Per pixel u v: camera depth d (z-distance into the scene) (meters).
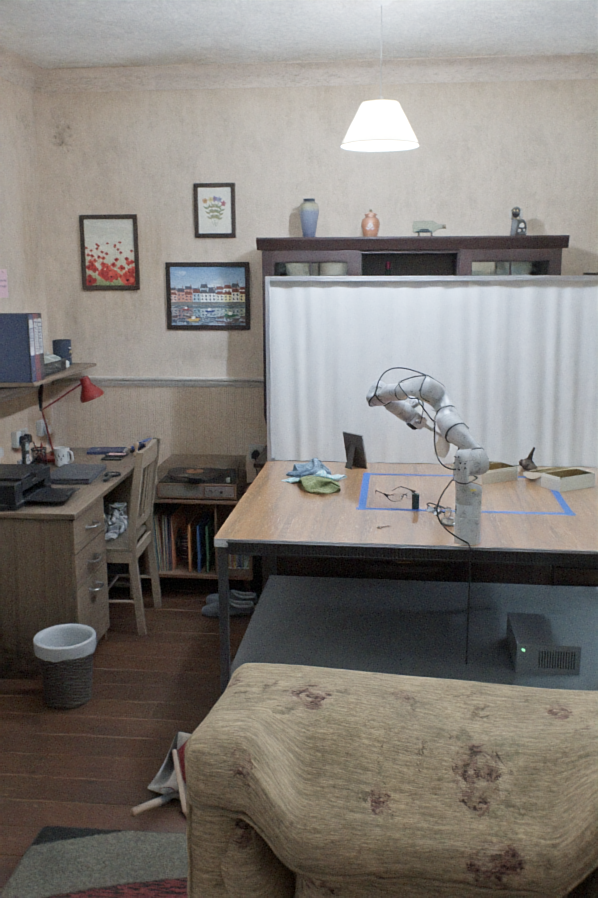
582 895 1.614
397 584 4.326
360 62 4.467
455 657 3.512
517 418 4.224
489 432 4.247
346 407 4.298
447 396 3.297
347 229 4.716
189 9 3.575
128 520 4.459
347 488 3.824
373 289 4.175
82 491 4.075
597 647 3.598
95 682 3.807
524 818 1.438
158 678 3.842
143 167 4.760
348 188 4.673
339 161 4.650
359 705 1.602
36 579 3.786
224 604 3.184
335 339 4.238
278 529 3.227
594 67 4.418
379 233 4.703
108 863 2.635
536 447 4.223
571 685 3.272
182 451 5.056
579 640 3.666
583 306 4.081
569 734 1.528
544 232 4.616
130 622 4.451
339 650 3.581
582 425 4.193
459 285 4.121
